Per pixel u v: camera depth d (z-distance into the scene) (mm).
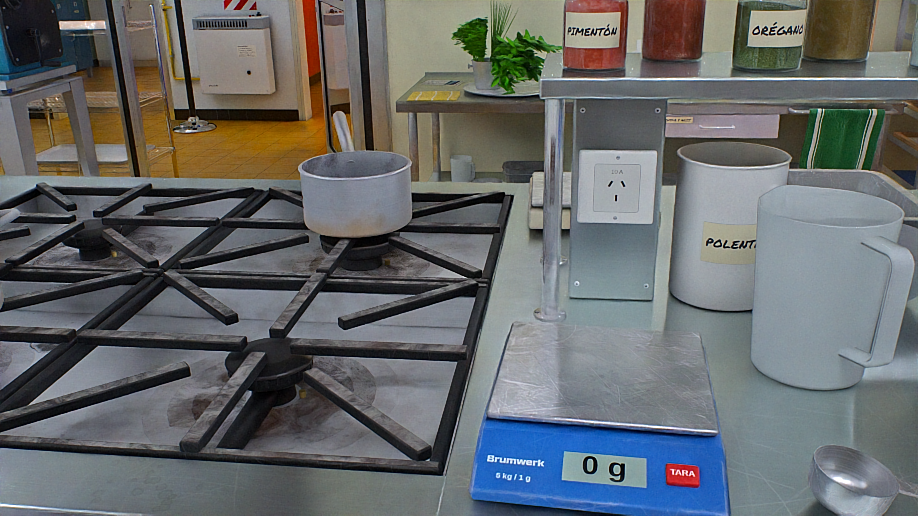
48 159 4630
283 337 897
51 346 1016
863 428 712
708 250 920
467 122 4023
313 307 1058
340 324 917
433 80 3744
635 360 739
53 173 5200
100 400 778
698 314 935
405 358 846
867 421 722
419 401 877
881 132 3126
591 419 651
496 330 908
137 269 1071
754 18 819
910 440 694
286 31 6369
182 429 835
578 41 847
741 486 641
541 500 609
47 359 859
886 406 745
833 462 632
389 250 1215
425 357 843
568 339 781
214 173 5115
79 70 9600
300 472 670
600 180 917
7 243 1382
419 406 867
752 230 901
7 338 904
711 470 613
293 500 637
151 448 701
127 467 682
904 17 3511
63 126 6596
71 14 8683
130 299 1016
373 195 1145
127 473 674
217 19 6239
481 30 3342
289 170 5145
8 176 1579
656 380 705
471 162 4092
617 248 953
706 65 885
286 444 806
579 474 619
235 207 1349
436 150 3971
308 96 6643
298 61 6433
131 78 4151
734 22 3698
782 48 822
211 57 6348
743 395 768
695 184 909
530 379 711
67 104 4167
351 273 1223
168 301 1083
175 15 6440
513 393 690
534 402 676
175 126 6363
